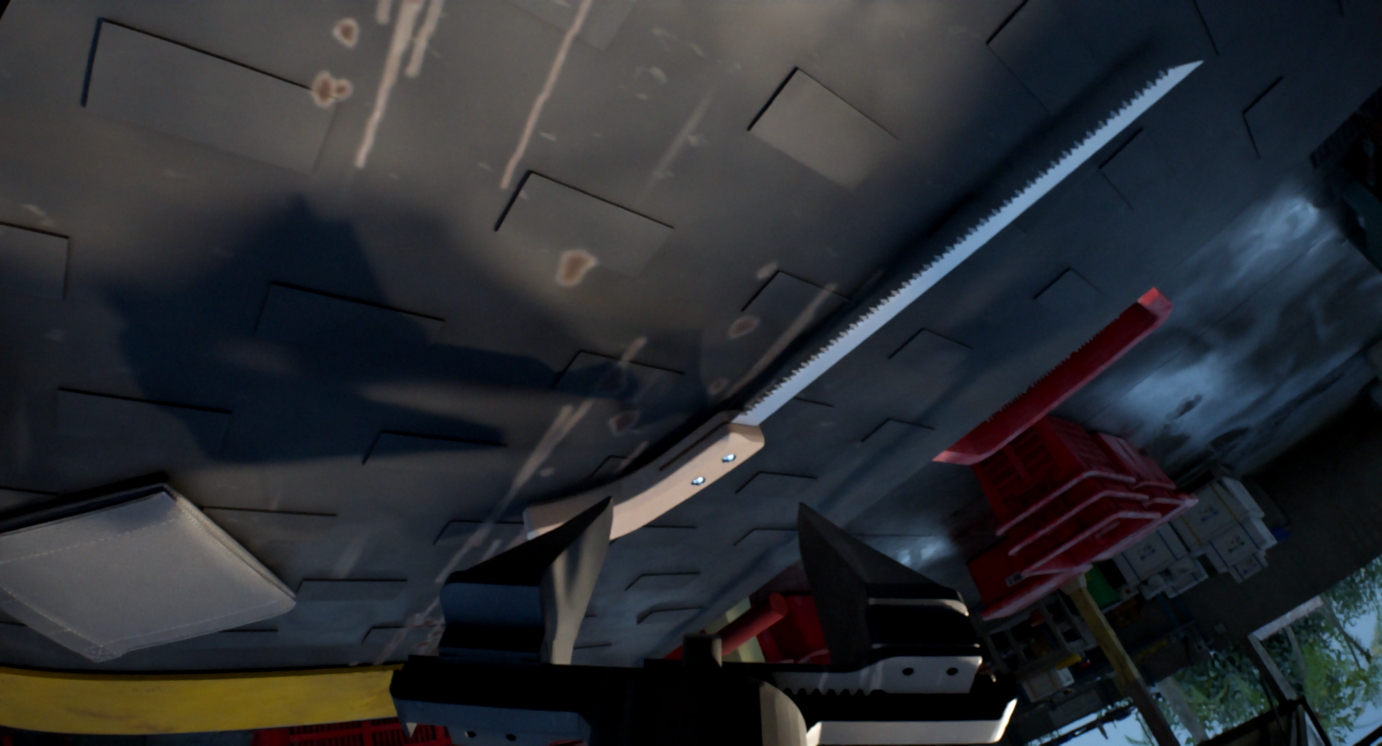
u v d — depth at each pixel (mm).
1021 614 5376
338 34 137
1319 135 298
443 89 155
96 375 179
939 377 357
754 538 448
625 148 185
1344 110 288
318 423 228
